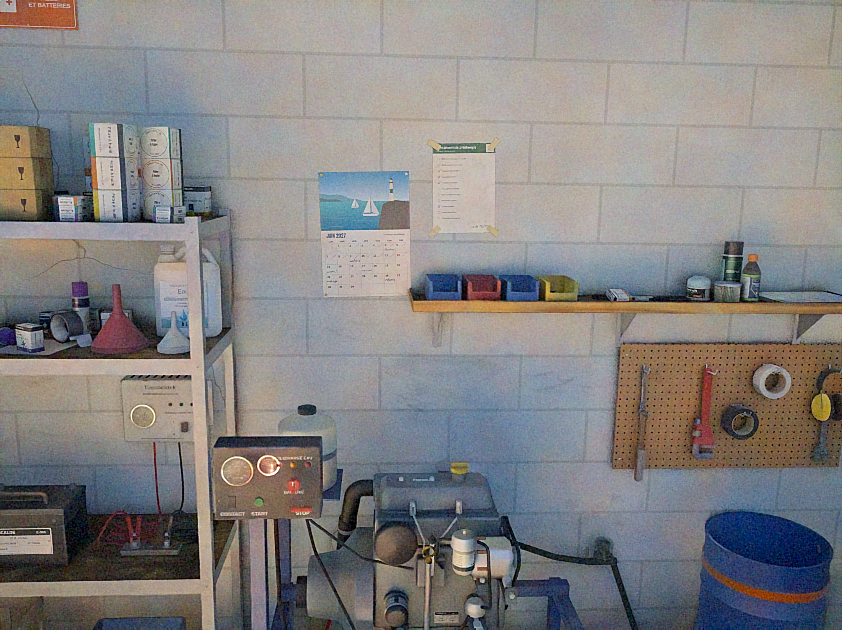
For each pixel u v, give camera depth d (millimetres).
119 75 2317
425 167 2430
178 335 2139
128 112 2340
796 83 2452
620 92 2422
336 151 2403
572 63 2395
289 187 2416
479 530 2040
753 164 2495
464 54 2368
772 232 2546
